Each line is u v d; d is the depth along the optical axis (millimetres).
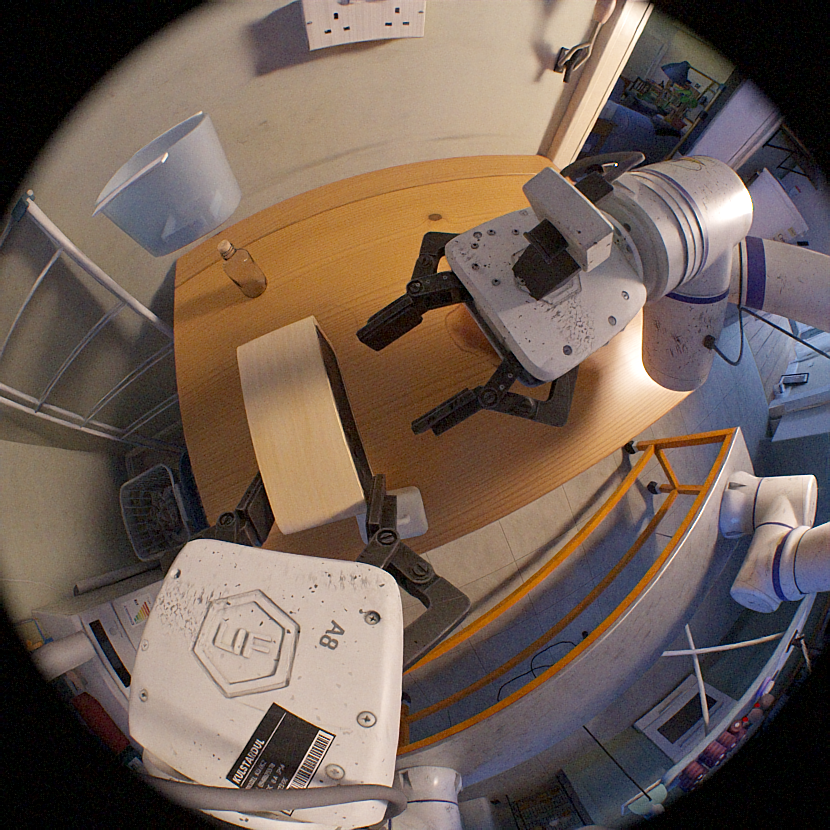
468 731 347
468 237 142
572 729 339
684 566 428
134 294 330
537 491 307
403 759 315
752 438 1179
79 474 525
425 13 101
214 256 340
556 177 72
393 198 370
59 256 129
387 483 300
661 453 892
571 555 1006
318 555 281
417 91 243
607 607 964
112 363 420
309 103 211
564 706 359
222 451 293
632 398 335
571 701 362
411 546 290
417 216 364
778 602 151
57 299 176
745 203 83
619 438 323
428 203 371
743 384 1247
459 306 339
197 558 80
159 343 494
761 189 285
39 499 282
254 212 358
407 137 333
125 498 717
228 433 297
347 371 318
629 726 765
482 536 1008
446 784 253
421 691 861
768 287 135
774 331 1466
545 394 327
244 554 87
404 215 364
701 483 1092
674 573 425
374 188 373
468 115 308
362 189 372
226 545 89
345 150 321
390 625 74
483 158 406
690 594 414
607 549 1015
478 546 1000
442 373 324
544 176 74
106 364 405
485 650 917
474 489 304
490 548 1001
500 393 151
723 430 565
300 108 213
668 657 888
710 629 914
